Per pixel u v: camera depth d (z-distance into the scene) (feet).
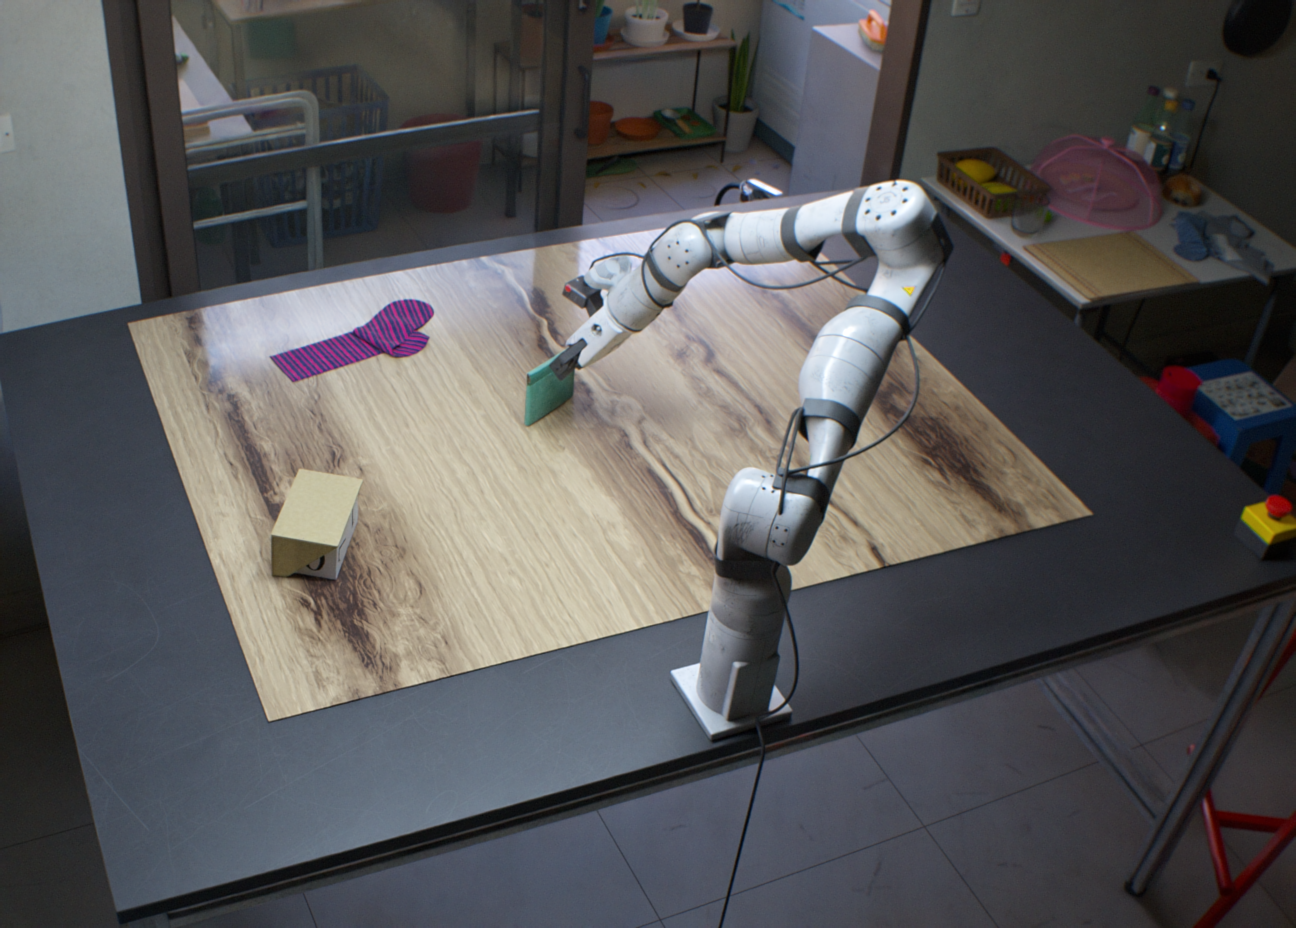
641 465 7.093
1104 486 7.046
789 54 15.183
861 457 7.162
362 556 6.604
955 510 6.868
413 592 6.430
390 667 6.099
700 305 8.194
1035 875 8.831
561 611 6.342
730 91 15.323
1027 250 9.747
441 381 7.613
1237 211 10.475
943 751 9.587
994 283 8.503
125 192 8.484
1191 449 7.304
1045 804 9.245
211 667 6.114
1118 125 10.914
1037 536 6.749
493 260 8.549
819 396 5.243
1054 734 9.691
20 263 8.543
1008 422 7.429
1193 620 6.588
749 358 7.798
